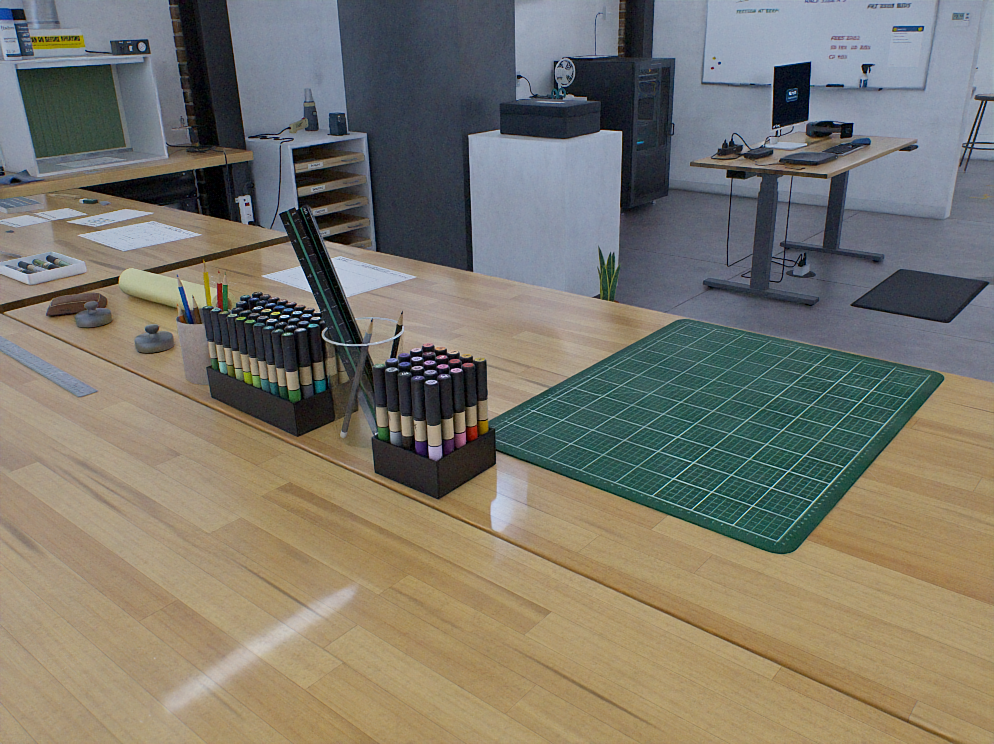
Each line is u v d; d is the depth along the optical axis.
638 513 0.955
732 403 1.210
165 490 1.028
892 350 4.001
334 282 1.107
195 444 1.139
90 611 0.818
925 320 4.373
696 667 0.728
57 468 1.086
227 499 1.005
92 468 1.084
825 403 1.203
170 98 4.506
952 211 6.677
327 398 1.175
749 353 1.386
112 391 1.312
